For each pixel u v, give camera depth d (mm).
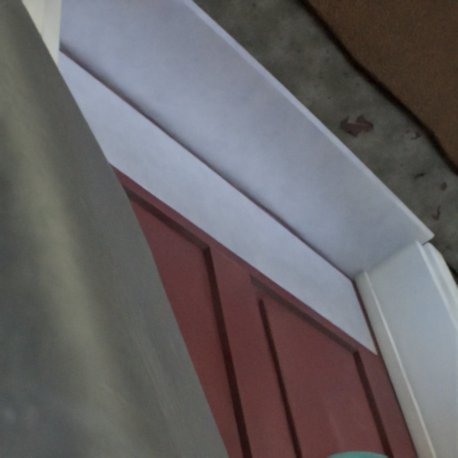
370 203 1435
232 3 1118
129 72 1169
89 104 1074
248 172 1341
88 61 1144
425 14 1168
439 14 1171
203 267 1086
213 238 1138
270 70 1208
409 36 1193
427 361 1355
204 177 1253
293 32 1166
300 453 964
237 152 1307
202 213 1158
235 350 981
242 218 1277
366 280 1541
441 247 1554
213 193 1242
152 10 1104
